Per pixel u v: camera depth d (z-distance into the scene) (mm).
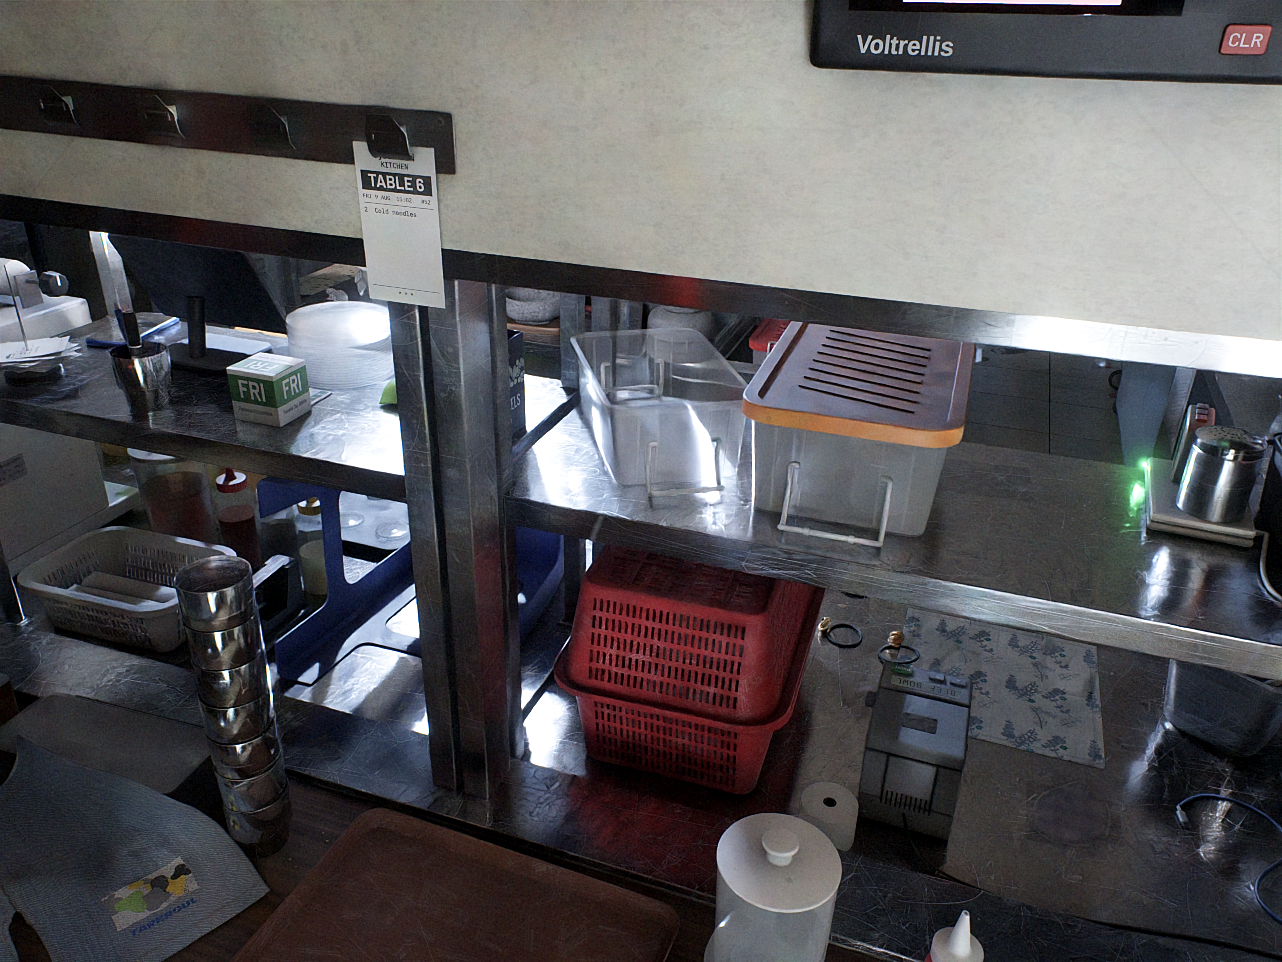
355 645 1657
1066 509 1214
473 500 1078
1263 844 1327
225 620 1038
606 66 793
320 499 1591
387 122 858
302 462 1309
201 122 939
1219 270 708
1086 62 653
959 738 1281
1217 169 684
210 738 1110
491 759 1248
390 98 867
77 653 1517
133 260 1575
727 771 1413
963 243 757
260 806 1152
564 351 1508
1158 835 1335
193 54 915
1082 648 1695
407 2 826
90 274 4531
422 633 1179
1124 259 725
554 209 857
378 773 1302
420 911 1127
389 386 1458
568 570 1681
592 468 1289
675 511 1191
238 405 1392
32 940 1095
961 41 671
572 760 1432
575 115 817
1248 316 714
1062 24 649
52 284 1746
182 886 1153
